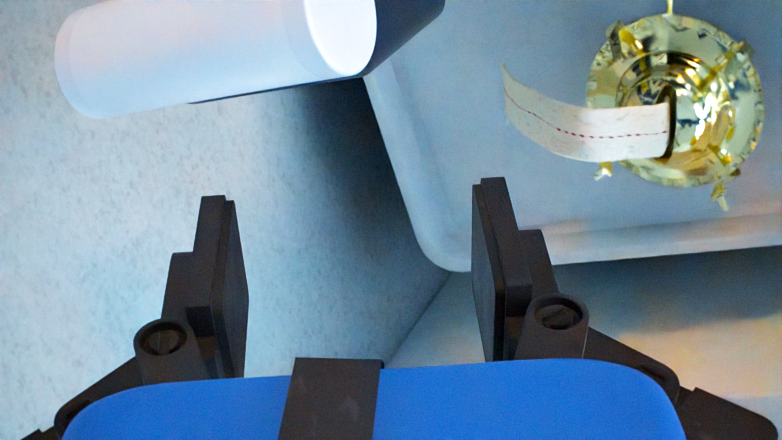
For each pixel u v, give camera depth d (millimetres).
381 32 301
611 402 155
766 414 441
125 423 154
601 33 465
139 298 426
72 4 403
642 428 151
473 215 230
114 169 419
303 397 155
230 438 151
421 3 326
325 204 558
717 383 456
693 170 449
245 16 261
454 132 523
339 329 559
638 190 495
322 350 543
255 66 267
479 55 496
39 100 384
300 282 531
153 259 436
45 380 375
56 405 378
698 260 587
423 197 531
